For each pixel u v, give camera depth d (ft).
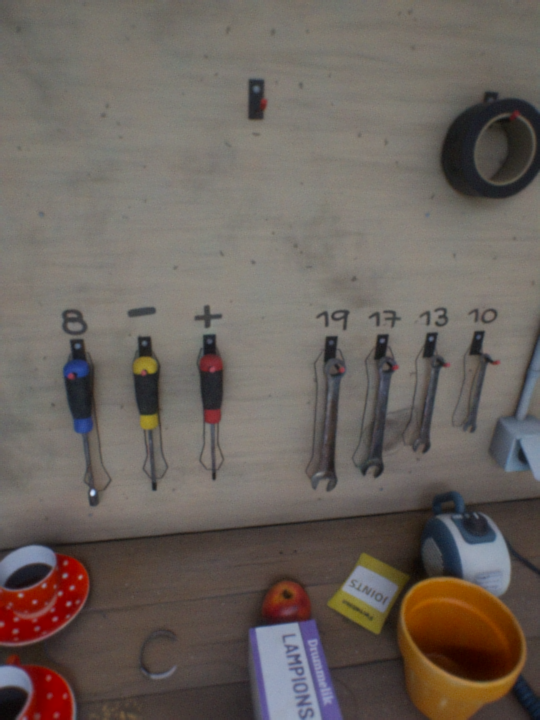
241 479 2.756
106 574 2.590
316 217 2.180
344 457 2.806
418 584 2.089
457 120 2.054
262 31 1.837
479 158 2.180
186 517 2.813
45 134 1.870
